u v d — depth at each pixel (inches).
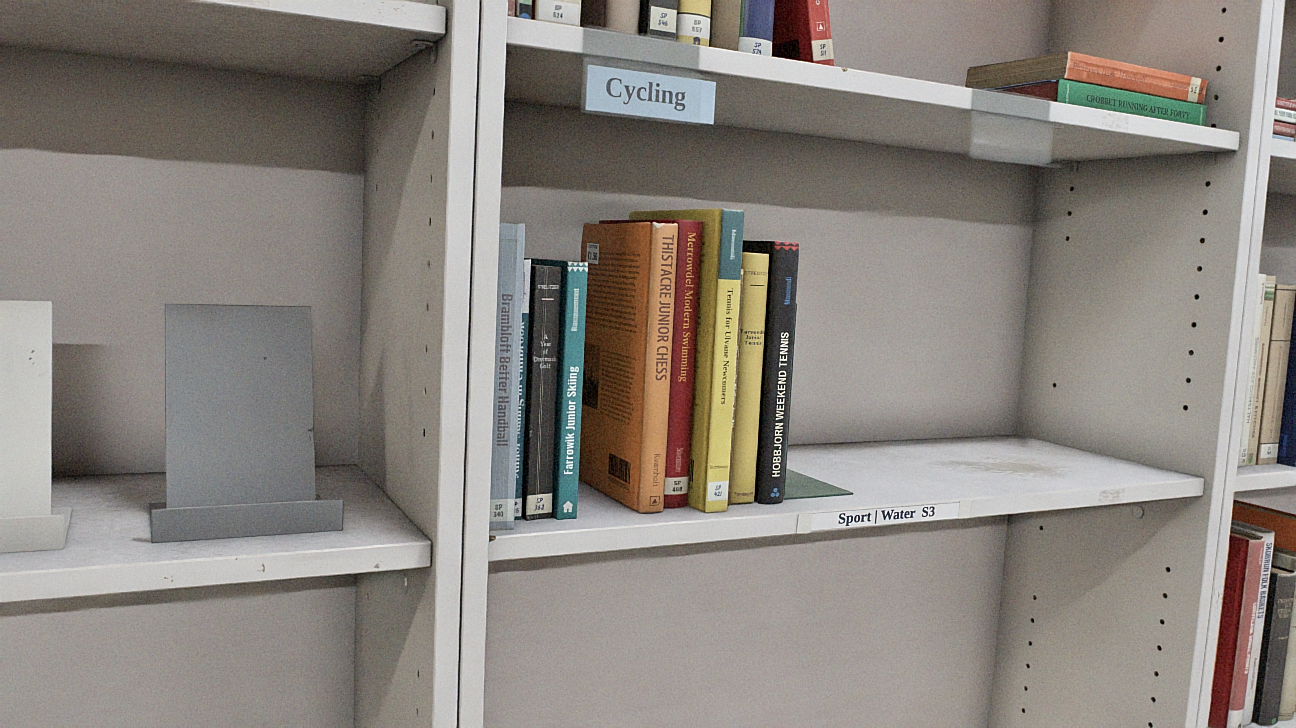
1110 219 45.85
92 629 33.49
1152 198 43.93
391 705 32.15
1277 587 47.09
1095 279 46.60
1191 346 42.31
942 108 34.05
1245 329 41.17
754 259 32.62
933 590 49.68
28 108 31.04
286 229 34.78
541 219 38.76
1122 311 45.31
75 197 31.89
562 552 29.31
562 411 30.11
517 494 30.08
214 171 33.58
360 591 36.40
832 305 45.11
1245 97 40.13
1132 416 44.86
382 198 33.06
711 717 44.78
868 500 34.98
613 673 42.36
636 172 40.26
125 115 32.24
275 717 36.46
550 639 40.92
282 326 29.94
